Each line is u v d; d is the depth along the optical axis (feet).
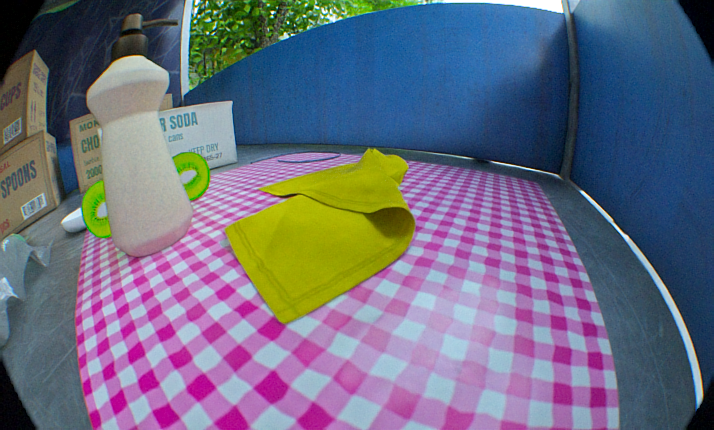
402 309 0.286
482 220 0.527
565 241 0.416
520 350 0.206
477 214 0.560
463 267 0.363
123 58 0.228
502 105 1.091
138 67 0.246
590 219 0.531
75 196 1.220
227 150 1.307
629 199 0.387
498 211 0.581
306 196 0.611
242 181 0.910
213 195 0.753
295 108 1.871
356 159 1.257
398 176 0.796
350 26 1.326
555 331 0.217
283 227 0.467
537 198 0.690
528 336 0.222
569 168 0.963
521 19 0.788
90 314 0.193
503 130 1.147
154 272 0.327
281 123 2.022
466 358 0.212
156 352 0.189
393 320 0.270
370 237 0.448
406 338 0.244
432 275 0.347
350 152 1.521
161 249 0.399
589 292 0.262
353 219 0.513
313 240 0.435
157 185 0.367
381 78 1.401
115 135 0.272
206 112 1.111
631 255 0.328
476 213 0.566
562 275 0.314
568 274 0.313
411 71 1.283
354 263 0.373
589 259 0.348
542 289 0.293
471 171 1.013
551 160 1.047
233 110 2.349
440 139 1.376
